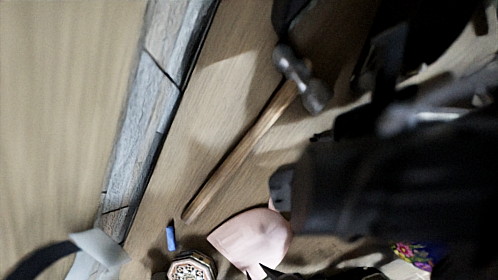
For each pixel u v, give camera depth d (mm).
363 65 186
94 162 176
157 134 302
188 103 269
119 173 282
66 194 171
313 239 324
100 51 120
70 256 244
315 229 99
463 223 69
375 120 142
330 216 89
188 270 374
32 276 140
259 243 333
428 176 66
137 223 406
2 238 144
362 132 145
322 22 200
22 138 113
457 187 65
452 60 191
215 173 292
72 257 250
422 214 72
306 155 95
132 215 426
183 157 310
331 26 200
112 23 116
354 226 92
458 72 194
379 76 131
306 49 213
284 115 248
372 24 191
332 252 328
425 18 132
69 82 116
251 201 318
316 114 226
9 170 118
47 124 120
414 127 98
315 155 87
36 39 92
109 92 144
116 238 425
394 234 78
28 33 88
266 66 229
